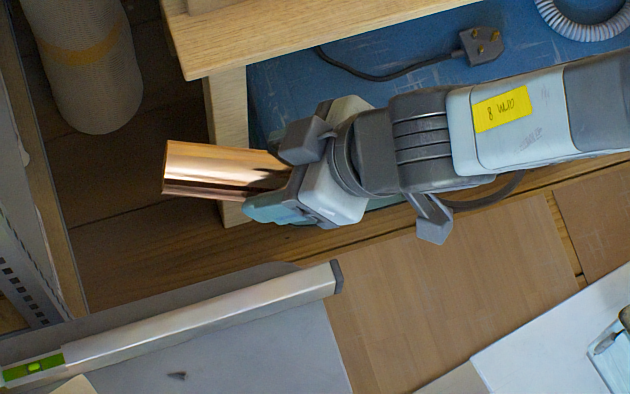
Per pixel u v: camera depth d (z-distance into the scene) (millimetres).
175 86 2263
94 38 1964
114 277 2160
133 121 2243
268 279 1368
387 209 2204
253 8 1504
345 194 1076
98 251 2173
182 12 1501
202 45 1489
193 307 1303
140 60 2276
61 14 1885
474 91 937
